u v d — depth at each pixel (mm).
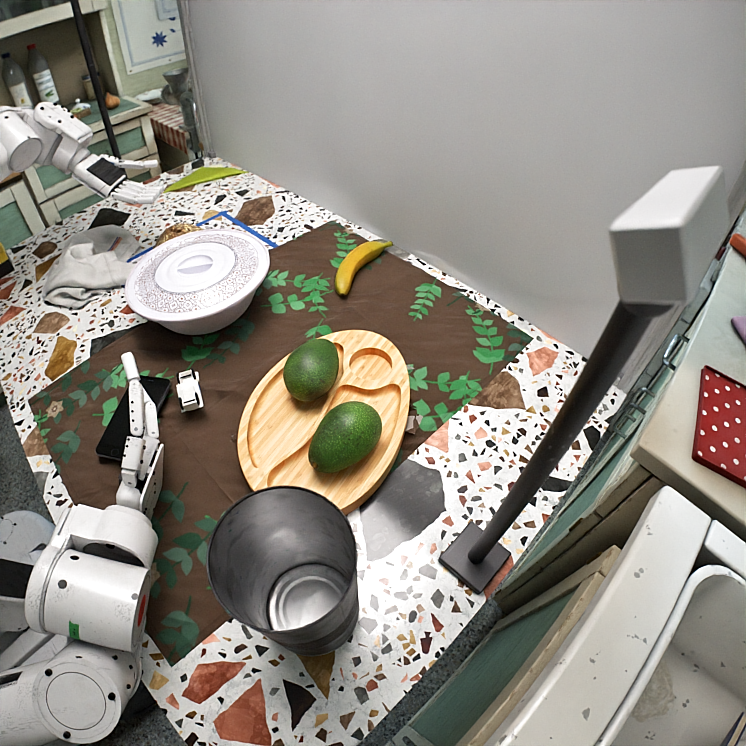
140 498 375
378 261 804
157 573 432
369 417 492
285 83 779
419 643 400
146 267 662
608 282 559
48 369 619
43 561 286
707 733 368
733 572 345
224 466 525
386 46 580
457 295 746
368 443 488
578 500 964
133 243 821
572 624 462
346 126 742
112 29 1321
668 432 456
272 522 341
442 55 530
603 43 382
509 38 453
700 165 386
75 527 331
